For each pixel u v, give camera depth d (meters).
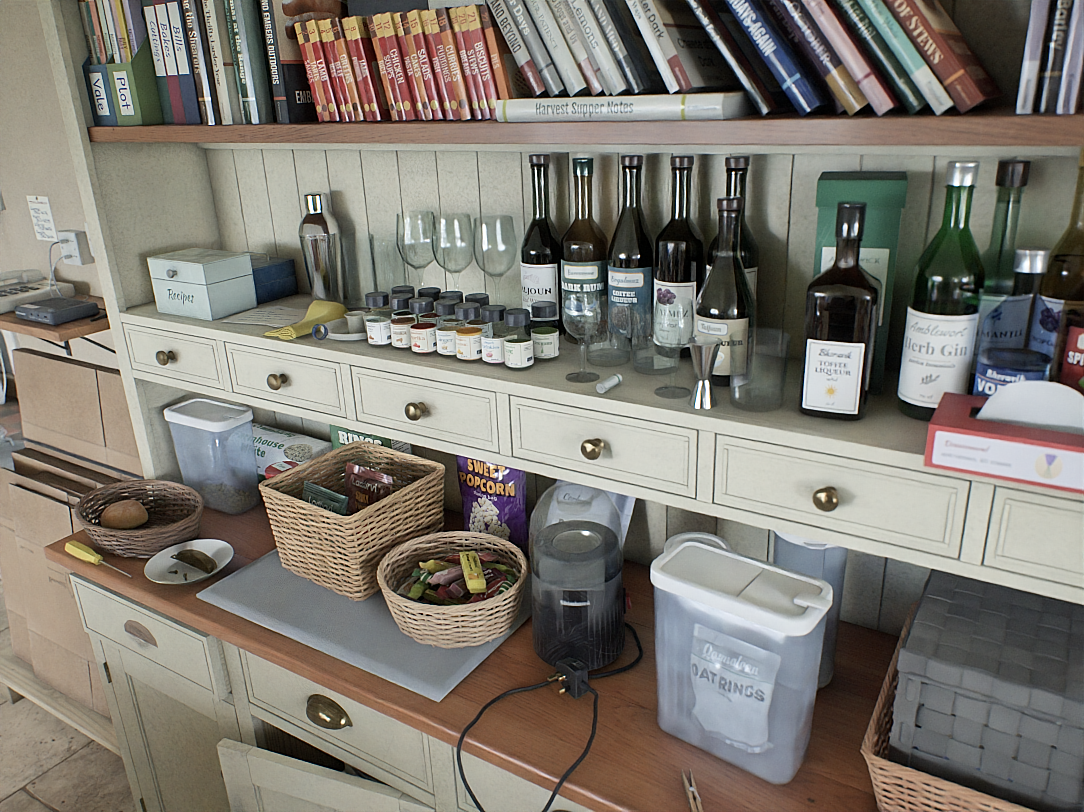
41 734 2.514
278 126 1.362
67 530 2.337
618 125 1.051
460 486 1.629
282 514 1.516
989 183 1.086
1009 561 0.942
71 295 2.280
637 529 1.565
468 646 1.359
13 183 2.359
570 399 1.195
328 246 1.666
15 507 2.473
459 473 1.613
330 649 1.365
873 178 1.062
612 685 1.272
